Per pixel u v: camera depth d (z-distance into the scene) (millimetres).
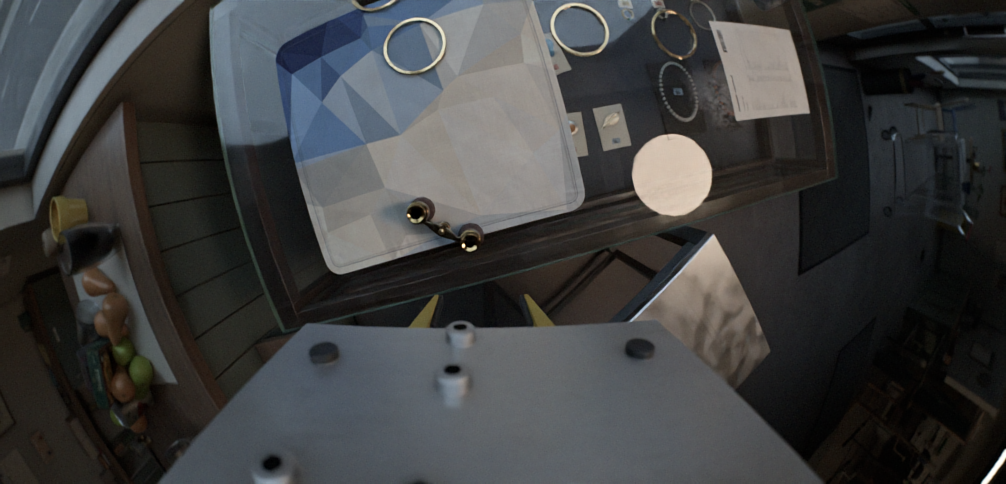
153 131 397
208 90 488
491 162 342
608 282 1403
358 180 337
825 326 1645
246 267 700
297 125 314
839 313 1637
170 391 424
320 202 339
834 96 1201
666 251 1385
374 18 290
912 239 1595
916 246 1635
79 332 294
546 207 357
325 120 316
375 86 312
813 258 1469
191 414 440
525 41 309
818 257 1472
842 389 1937
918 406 1591
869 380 2053
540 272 1371
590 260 1372
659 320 422
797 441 2034
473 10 296
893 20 352
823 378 1815
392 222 351
